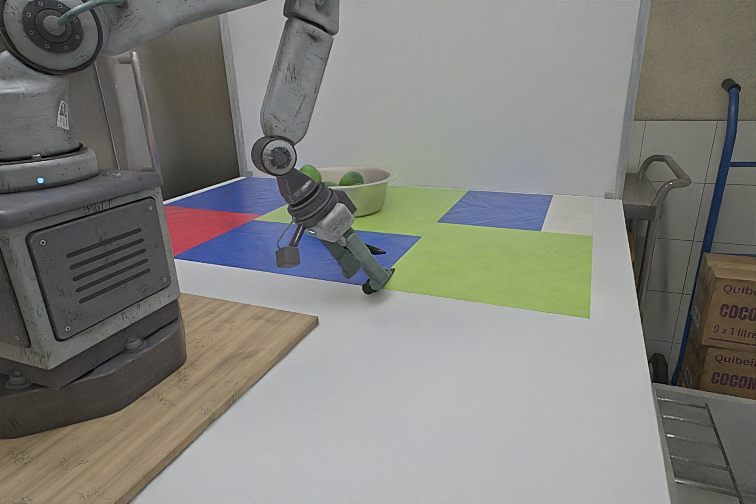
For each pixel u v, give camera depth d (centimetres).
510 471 41.8
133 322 50.6
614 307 68.9
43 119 45.0
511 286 76.2
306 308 71.5
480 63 125.2
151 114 148.7
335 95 143.2
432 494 39.8
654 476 40.9
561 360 57.0
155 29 49.6
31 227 40.2
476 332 63.6
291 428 47.6
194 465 43.6
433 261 87.0
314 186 64.6
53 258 41.9
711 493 140.8
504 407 49.5
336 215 64.9
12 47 43.4
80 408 46.9
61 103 46.4
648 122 162.6
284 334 61.9
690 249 171.0
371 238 99.9
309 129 150.1
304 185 64.0
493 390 52.2
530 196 127.3
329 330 65.3
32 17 42.8
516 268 82.8
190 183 166.6
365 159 146.3
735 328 135.6
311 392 52.8
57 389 45.6
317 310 70.8
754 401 133.1
